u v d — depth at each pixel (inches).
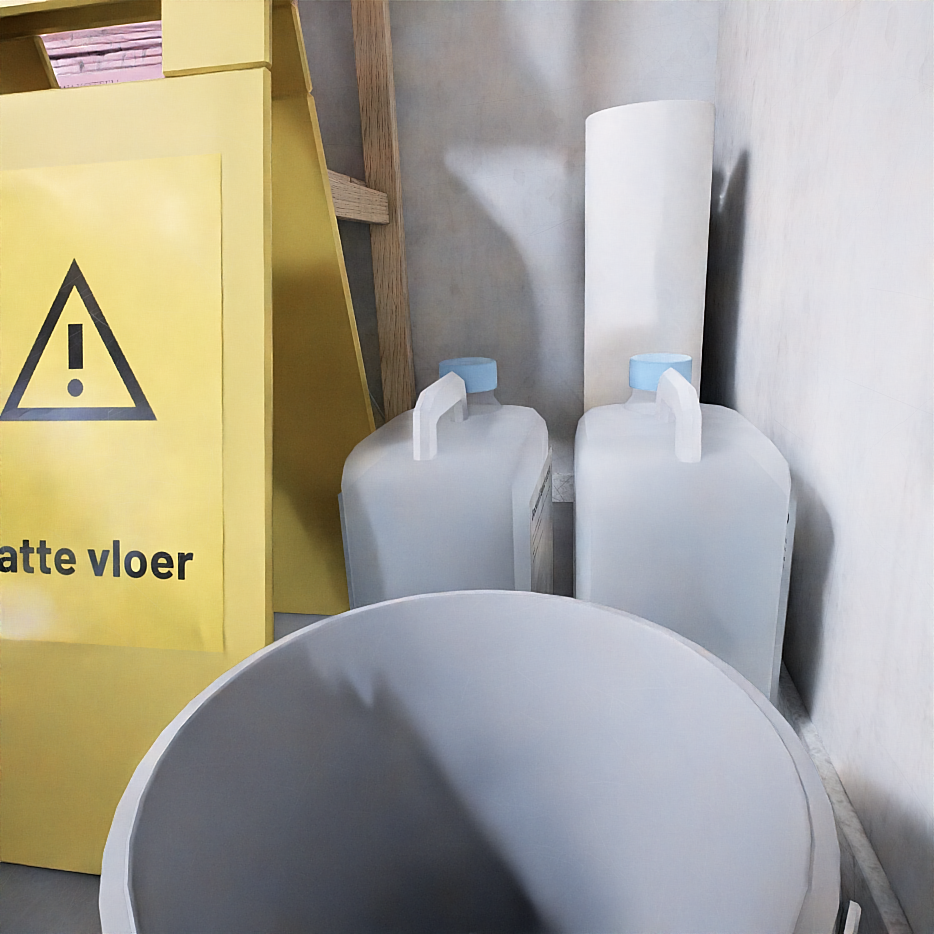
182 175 15.74
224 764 10.67
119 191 16.05
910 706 12.93
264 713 11.56
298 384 22.61
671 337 26.15
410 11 34.88
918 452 12.68
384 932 13.77
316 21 35.79
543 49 34.34
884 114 14.24
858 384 15.51
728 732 10.35
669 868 11.76
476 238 37.62
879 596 14.33
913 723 12.81
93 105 16.14
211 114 15.60
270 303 15.56
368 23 33.83
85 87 16.19
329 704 12.65
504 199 36.76
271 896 11.45
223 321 15.66
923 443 12.50
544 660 13.29
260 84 15.37
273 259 20.35
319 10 35.61
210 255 15.66
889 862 13.78
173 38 15.73
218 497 15.76
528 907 14.26
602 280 26.52
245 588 15.71
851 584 15.85
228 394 15.68
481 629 13.48
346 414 22.96
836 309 16.92
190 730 10.00
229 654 15.82
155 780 8.94
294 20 16.85
